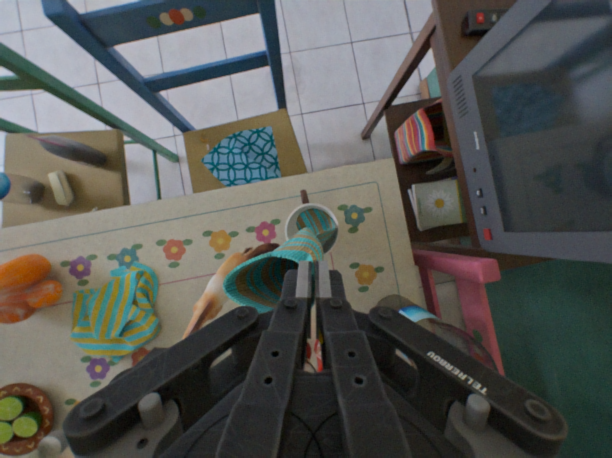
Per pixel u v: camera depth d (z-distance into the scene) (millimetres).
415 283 605
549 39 347
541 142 384
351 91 1396
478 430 73
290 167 917
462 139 557
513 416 69
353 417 61
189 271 588
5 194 768
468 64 501
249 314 106
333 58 1400
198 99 1366
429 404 89
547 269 865
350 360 79
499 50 425
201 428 68
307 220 586
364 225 606
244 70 702
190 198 594
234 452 55
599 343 746
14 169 884
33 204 882
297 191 603
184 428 87
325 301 114
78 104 746
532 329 971
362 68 1403
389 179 612
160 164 1347
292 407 72
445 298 1373
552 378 924
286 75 1387
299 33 1398
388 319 103
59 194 860
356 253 603
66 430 66
